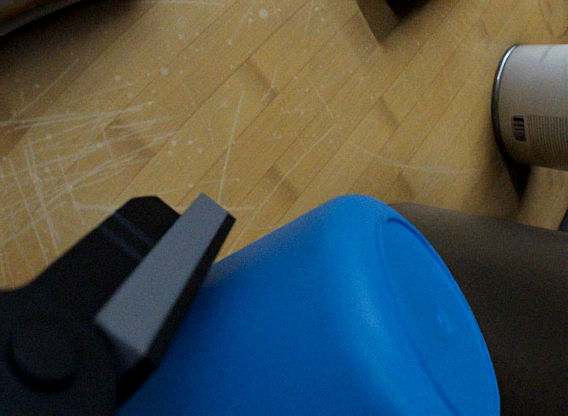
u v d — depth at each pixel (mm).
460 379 54
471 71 253
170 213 61
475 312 127
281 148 192
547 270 127
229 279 63
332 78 198
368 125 215
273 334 50
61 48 136
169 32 155
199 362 55
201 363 55
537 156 262
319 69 194
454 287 77
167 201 169
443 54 236
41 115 138
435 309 63
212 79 169
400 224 71
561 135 233
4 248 139
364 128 214
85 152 149
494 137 280
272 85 183
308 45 188
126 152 157
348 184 216
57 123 141
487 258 147
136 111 156
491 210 295
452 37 238
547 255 135
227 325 55
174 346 60
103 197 156
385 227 64
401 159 233
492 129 277
